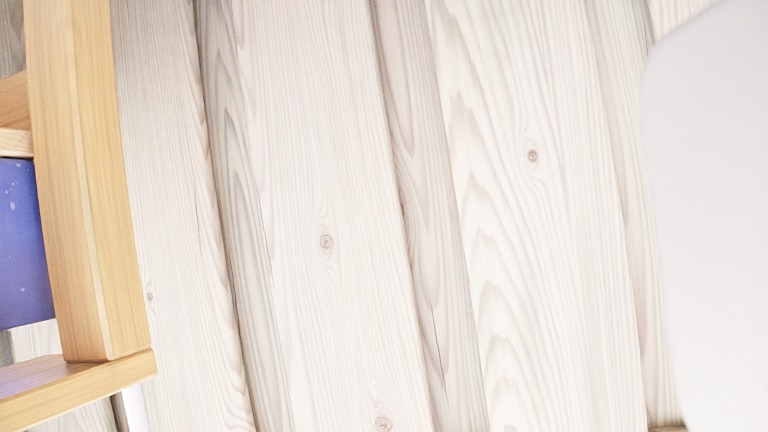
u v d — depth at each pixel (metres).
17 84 0.407
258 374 0.609
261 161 0.561
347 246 0.542
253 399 0.612
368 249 0.537
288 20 0.548
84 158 0.367
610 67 0.504
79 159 0.365
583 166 0.484
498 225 0.505
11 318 0.351
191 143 0.581
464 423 0.554
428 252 0.555
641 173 0.502
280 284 0.562
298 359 0.561
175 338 0.597
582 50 0.480
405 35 0.552
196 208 0.583
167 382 0.603
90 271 0.365
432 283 0.556
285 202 0.557
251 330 0.609
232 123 0.604
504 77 0.498
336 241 0.545
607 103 0.507
